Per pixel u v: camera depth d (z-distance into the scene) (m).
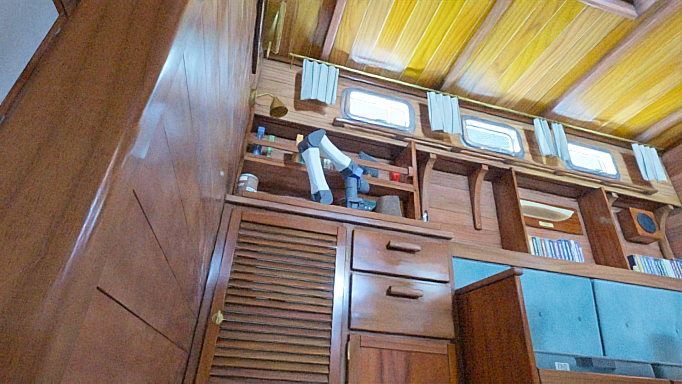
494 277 1.177
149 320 0.487
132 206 0.338
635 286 1.950
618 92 2.263
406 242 1.392
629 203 2.541
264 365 1.077
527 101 2.358
